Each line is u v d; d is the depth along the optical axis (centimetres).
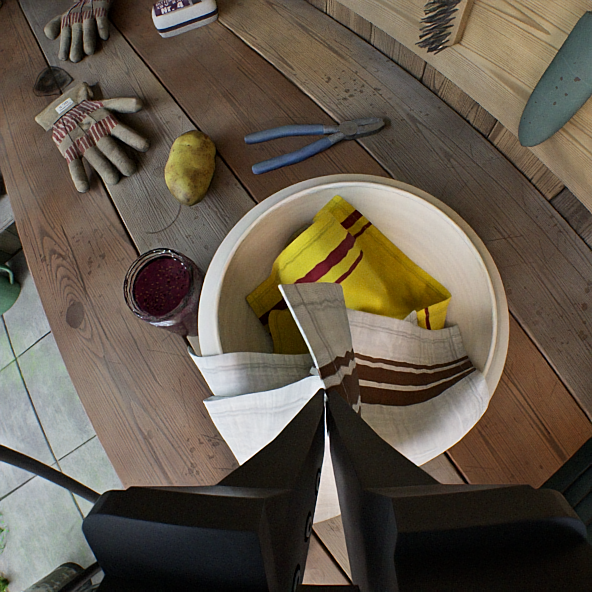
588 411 30.8
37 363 126.1
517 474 29.9
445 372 26.7
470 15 29.4
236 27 51.2
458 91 40.4
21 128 49.5
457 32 30.6
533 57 26.9
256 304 32.0
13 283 132.4
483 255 24.9
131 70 50.4
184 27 51.3
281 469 7.1
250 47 49.8
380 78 45.1
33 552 104.9
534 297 34.8
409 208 29.6
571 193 34.6
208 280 26.4
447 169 40.0
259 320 32.3
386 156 41.1
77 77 51.7
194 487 5.6
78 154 42.9
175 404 34.9
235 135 43.9
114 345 37.2
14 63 55.8
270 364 24.9
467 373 24.5
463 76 35.8
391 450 7.6
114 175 41.8
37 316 132.0
